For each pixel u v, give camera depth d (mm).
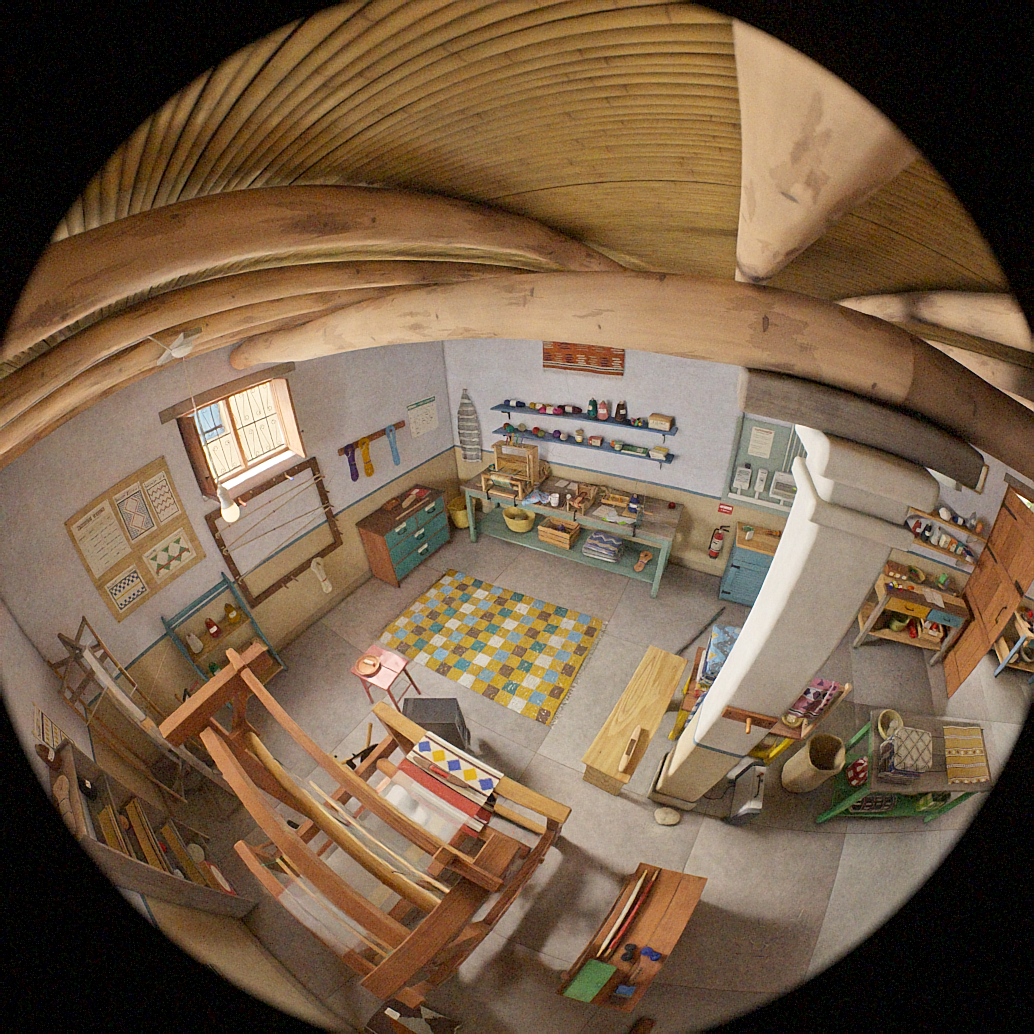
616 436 3656
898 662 2234
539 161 387
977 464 404
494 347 3838
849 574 760
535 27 83
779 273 1068
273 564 2910
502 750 2346
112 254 124
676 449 3386
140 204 133
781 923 786
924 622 2225
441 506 4240
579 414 3655
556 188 529
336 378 3051
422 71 135
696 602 3472
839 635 843
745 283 685
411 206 446
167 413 1768
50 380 257
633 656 2998
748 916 953
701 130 220
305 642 3209
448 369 4291
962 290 221
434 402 4301
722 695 1251
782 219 224
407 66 123
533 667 2974
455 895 506
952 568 1969
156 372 1593
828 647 880
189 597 2184
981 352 481
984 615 1350
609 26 72
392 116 210
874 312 735
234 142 140
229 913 760
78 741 758
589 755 1789
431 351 4014
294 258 757
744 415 2848
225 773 744
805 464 921
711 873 1346
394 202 419
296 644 3179
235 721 1009
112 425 1374
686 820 1733
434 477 4663
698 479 3407
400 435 3972
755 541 3061
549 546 4102
